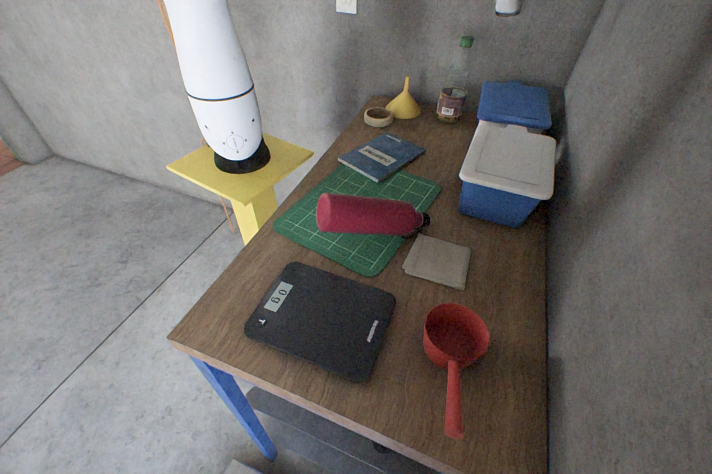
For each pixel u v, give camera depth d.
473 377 0.509
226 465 1.157
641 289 0.358
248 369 0.514
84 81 1.801
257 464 1.159
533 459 0.438
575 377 0.435
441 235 0.718
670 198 0.356
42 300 1.609
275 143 1.018
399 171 0.877
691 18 0.413
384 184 0.838
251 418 0.853
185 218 2.010
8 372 1.373
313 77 1.278
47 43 1.713
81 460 1.166
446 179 0.859
